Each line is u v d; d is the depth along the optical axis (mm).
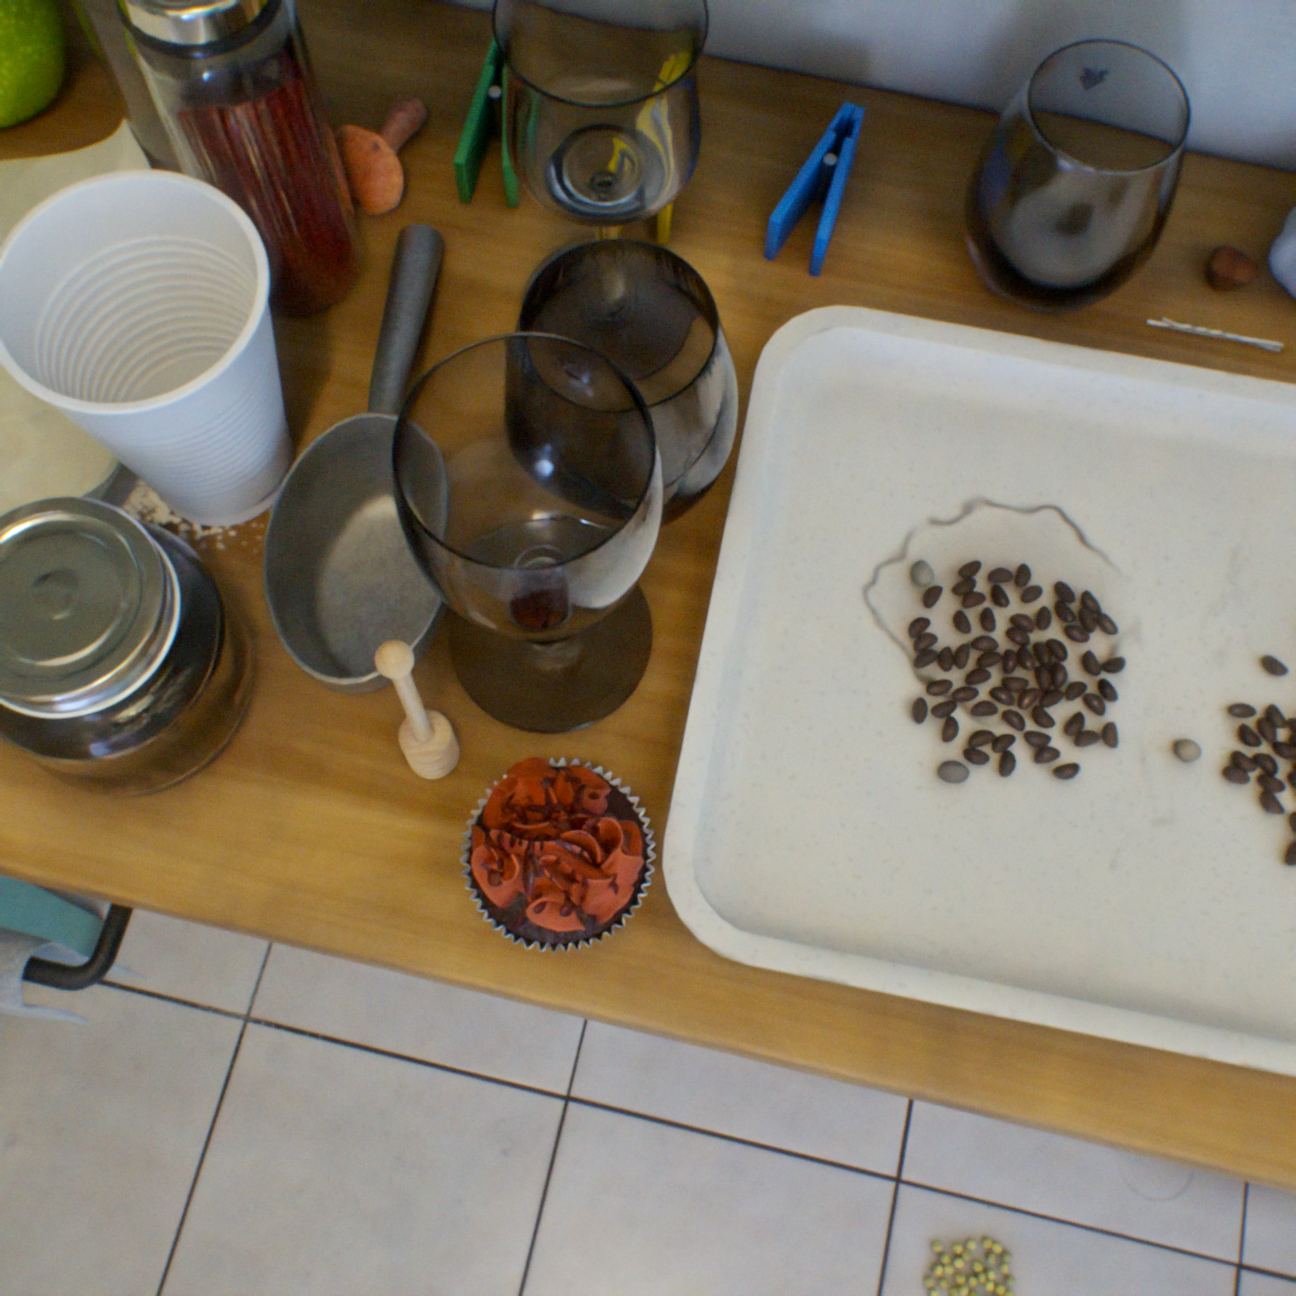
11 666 471
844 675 567
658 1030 528
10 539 486
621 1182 1315
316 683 566
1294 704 566
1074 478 598
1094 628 570
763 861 541
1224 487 598
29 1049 1347
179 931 1386
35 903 1235
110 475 558
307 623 561
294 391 610
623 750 559
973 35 632
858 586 580
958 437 604
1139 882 541
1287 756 553
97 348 543
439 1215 1303
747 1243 1299
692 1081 1346
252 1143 1322
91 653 472
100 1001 1363
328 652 564
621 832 484
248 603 577
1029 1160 1326
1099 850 545
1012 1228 1306
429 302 626
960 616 570
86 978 579
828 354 607
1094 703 559
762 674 567
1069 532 590
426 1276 1285
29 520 488
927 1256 1297
